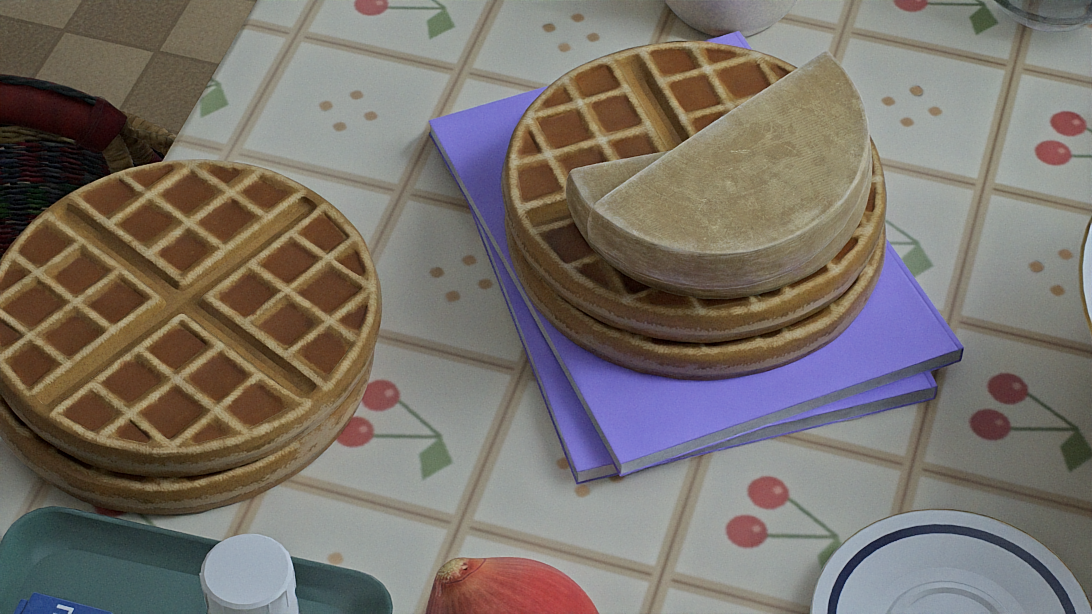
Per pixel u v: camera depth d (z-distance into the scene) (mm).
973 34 1204
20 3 2329
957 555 976
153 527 975
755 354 1017
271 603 891
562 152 1064
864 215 1042
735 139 994
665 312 1004
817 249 985
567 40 1198
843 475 1015
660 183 981
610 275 1017
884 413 1038
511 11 1212
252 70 1180
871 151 1067
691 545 989
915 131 1157
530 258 1034
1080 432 1032
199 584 970
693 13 1185
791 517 1000
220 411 985
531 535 992
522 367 1053
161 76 2261
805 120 1000
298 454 1000
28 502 1000
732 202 976
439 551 986
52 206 1063
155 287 1036
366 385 1032
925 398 1043
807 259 988
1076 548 990
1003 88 1178
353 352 1008
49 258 1043
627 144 1071
